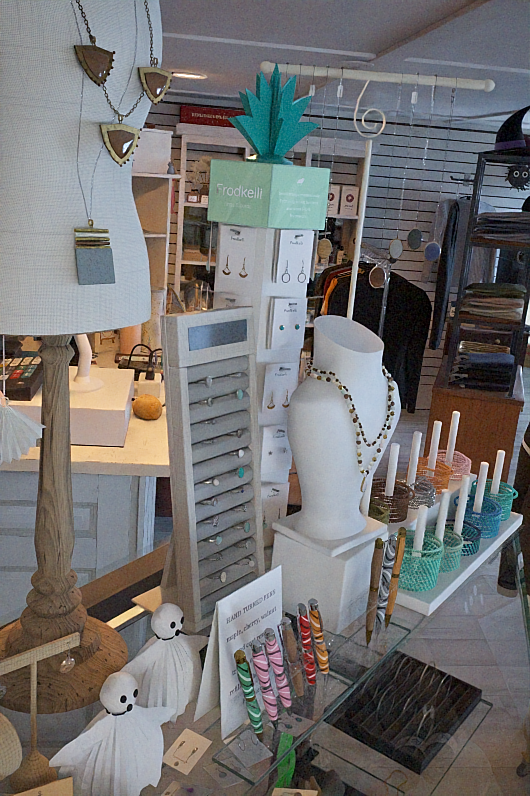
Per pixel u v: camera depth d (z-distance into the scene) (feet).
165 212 10.194
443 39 7.619
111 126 2.121
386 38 8.173
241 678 2.271
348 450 2.982
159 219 10.300
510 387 13.594
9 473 6.634
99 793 2.159
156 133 9.802
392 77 3.985
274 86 3.211
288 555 3.186
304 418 2.878
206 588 3.046
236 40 9.109
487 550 3.829
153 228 10.414
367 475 3.161
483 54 8.672
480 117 16.728
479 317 13.526
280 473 3.568
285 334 3.294
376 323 13.629
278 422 3.479
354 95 14.634
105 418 6.723
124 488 6.770
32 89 2.013
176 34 9.031
